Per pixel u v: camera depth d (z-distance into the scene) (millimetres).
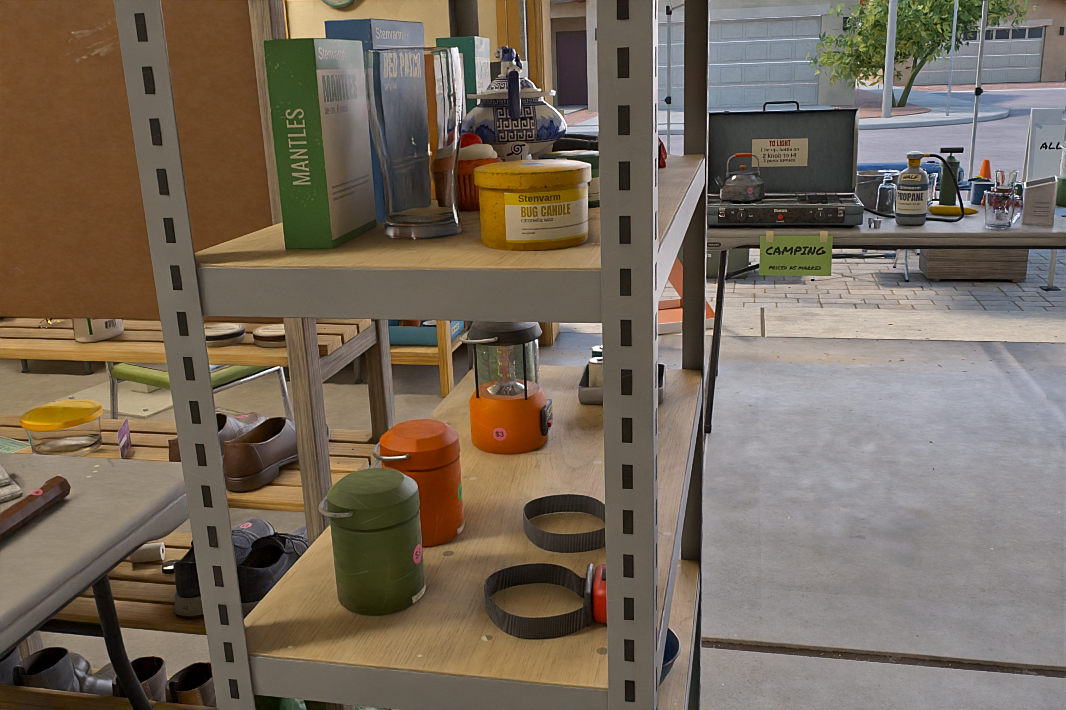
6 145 1481
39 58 1429
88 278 1516
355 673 861
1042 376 4060
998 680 2116
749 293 5682
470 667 848
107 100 1426
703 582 2557
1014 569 2564
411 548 934
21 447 1819
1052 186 3216
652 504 754
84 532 1285
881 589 2492
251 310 782
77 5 1394
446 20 4435
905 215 3319
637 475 750
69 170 1470
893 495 3019
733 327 4973
